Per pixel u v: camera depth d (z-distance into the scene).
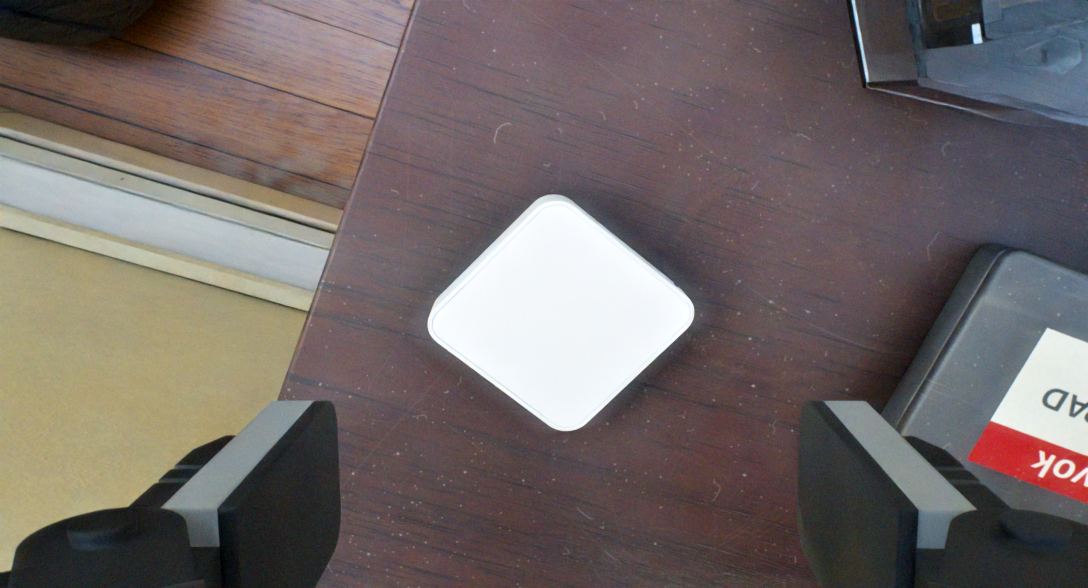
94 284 0.726
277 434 0.110
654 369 0.257
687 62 0.239
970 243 0.252
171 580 0.074
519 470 0.262
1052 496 0.250
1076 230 0.253
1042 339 0.240
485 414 0.257
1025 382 0.243
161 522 0.084
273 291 0.815
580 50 0.237
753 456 0.263
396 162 0.241
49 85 0.990
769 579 0.272
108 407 0.533
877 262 0.253
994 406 0.244
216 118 1.004
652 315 0.236
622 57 0.238
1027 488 0.249
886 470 0.098
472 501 0.263
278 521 0.102
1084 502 0.251
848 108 0.243
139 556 0.078
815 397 0.260
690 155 0.244
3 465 0.445
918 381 0.249
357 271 0.247
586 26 0.236
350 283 0.248
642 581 0.271
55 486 0.440
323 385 0.254
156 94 0.996
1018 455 0.247
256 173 1.018
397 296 0.249
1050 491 0.250
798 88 0.241
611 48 0.237
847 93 0.242
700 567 0.270
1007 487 0.249
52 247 0.784
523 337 0.236
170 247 0.834
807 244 0.251
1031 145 0.247
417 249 0.247
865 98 0.243
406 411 0.256
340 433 0.257
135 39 0.983
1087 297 0.238
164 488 0.104
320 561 0.119
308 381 0.253
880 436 0.108
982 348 0.240
